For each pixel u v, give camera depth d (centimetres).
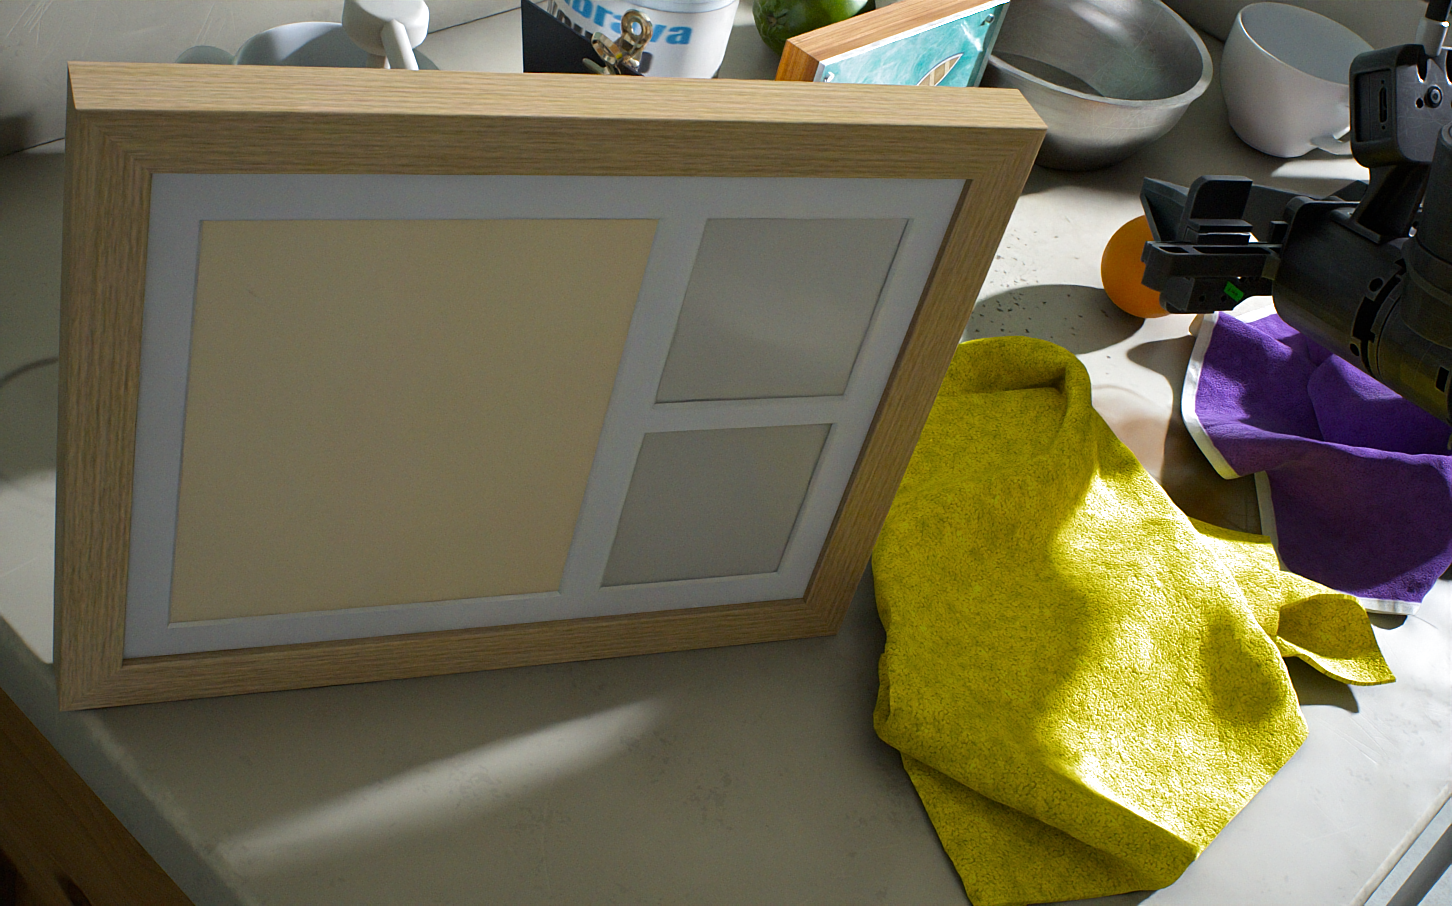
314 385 54.8
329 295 52.7
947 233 58.9
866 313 60.5
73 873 66.0
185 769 59.4
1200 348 90.5
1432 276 70.3
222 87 47.7
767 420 62.2
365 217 51.1
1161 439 85.8
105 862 63.5
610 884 60.2
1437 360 71.3
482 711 64.2
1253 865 67.7
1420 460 82.0
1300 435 88.5
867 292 59.9
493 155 50.7
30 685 61.7
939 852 64.6
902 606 69.3
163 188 48.3
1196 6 119.9
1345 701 75.6
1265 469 83.5
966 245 59.2
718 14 80.3
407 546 60.7
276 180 49.3
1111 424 85.8
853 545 67.8
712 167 53.5
